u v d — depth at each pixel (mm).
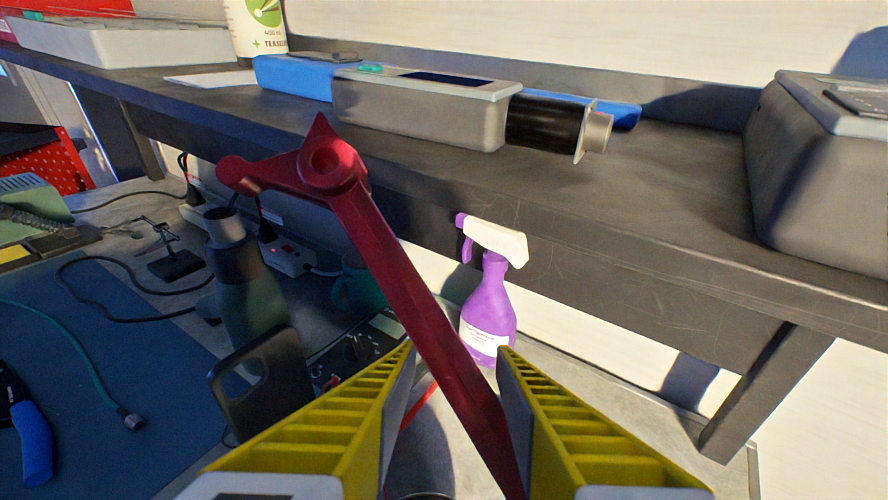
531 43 409
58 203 763
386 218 567
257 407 358
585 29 376
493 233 428
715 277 142
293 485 58
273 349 351
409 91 227
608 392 508
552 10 384
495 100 210
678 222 162
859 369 381
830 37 291
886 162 112
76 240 727
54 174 1489
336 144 152
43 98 1498
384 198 549
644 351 509
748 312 348
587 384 517
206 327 569
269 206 883
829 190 121
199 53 464
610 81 347
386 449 98
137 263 694
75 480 380
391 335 521
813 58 300
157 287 641
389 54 463
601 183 196
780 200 133
